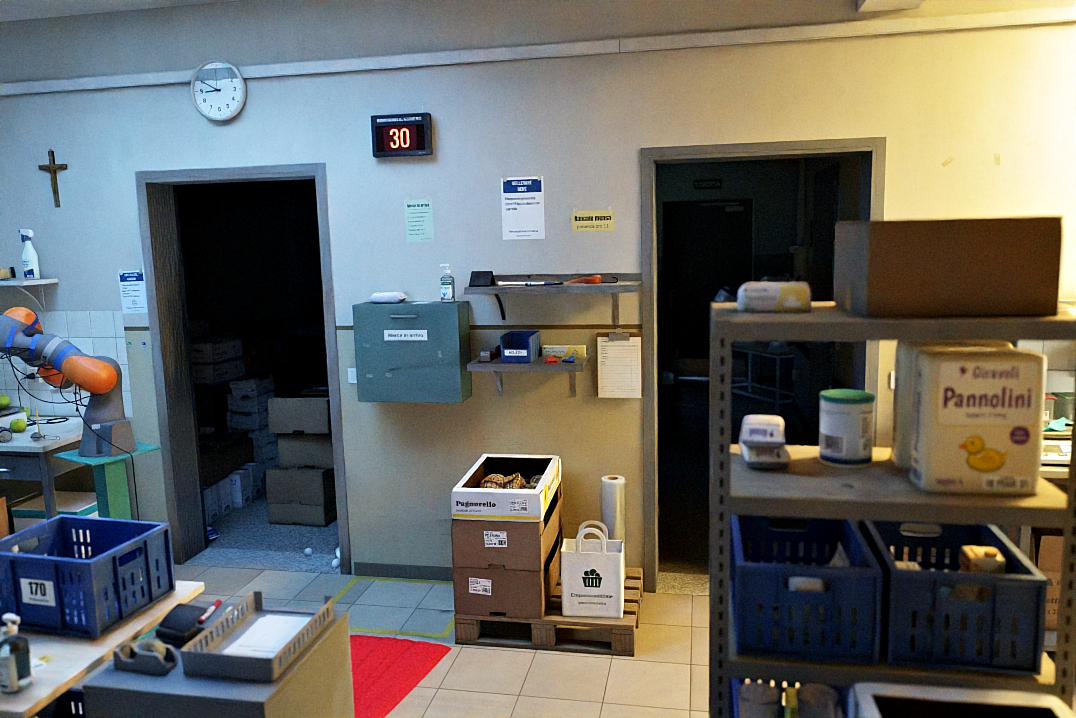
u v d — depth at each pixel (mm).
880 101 3553
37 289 4515
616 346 3923
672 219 9700
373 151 3975
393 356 3963
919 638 1741
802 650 1790
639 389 3929
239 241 7815
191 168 4229
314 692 2141
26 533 2386
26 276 4367
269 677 1975
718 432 1728
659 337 9733
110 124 4281
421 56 3884
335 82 4013
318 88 4034
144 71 4200
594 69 3766
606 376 3952
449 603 4022
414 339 3929
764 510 1736
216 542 4920
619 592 3493
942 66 3486
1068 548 1627
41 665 2045
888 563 1759
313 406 5040
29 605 2227
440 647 3566
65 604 2193
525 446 4100
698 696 3164
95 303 4457
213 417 6115
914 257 1639
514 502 3466
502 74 3850
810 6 3551
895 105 3544
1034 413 1665
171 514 4555
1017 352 1681
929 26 3449
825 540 2114
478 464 3899
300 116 4073
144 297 4393
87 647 2132
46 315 4529
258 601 2344
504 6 3802
